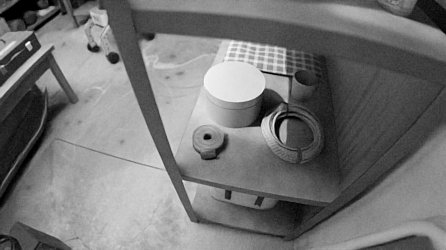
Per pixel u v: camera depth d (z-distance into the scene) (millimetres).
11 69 948
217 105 591
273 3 230
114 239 899
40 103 1332
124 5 222
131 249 875
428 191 247
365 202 423
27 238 610
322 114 675
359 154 503
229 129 643
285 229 841
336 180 534
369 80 504
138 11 228
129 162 1156
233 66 650
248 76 621
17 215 924
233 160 580
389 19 225
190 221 964
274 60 805
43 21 2479
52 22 2411
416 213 260
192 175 555
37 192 1019
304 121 658
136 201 1020
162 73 1615
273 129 606
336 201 476
